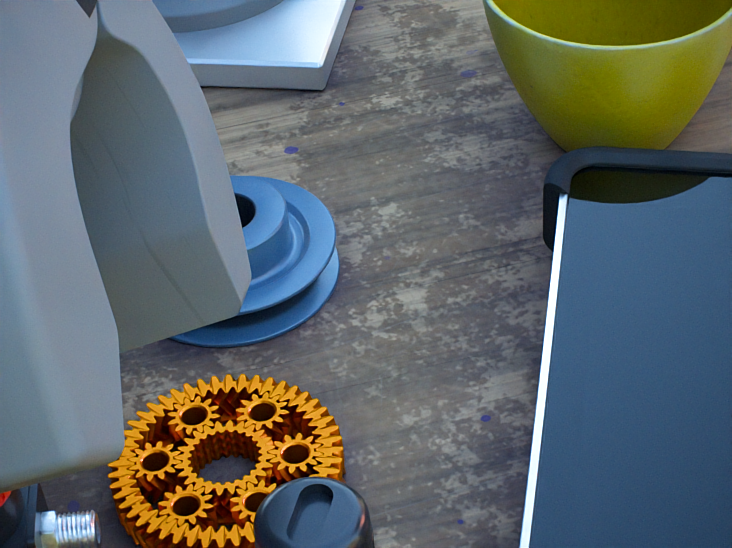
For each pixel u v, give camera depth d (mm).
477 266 612
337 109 693
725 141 656
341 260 621
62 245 330
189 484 528
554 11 674
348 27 739
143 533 521
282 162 669
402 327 591
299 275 590
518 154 660
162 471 531
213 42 712
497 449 543
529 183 646
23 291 319
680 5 663
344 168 662
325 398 567
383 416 559
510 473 535
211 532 510
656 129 625
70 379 329
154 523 515
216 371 581
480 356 577
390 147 670
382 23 740
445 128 677
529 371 569
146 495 535
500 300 597
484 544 514
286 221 597
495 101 688
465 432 550
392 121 683
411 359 578
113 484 529
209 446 546
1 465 336
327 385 572
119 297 409
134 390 578
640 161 589
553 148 661
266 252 590
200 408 552
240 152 676
